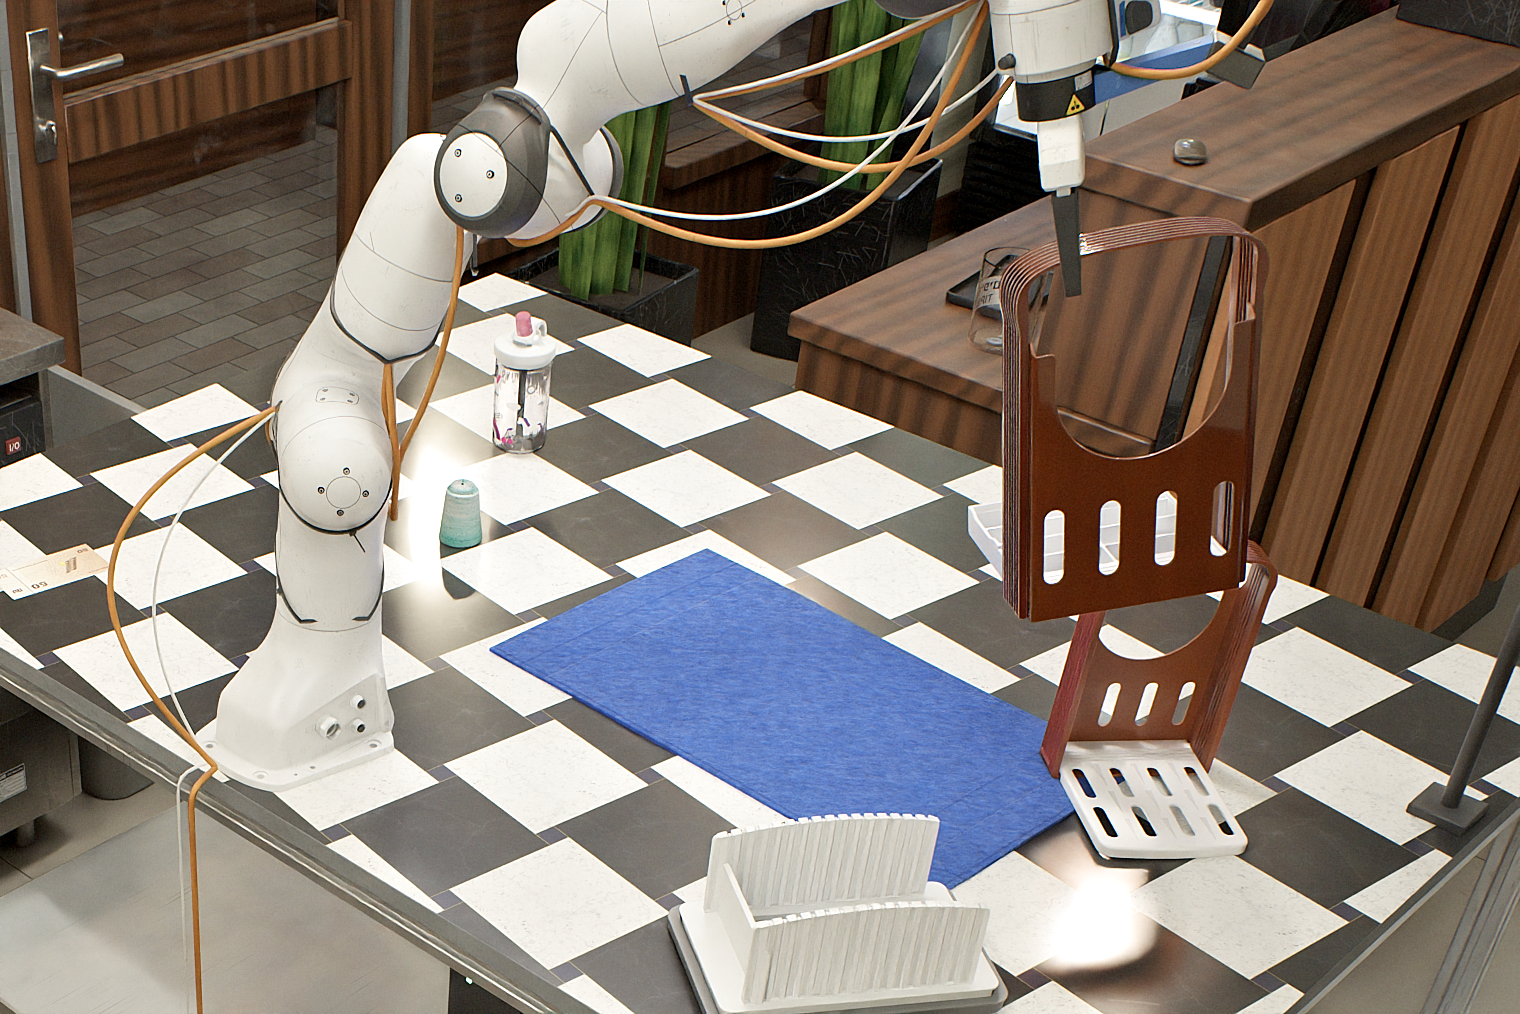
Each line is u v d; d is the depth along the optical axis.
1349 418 3.231
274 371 3.091
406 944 3.146
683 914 2.103
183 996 3.055
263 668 2.311
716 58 1.855
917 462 2.891
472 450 2.908
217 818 2.372
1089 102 1.738
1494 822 2.288
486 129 1.895
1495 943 2.654
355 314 2.075
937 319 3.190
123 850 3.315
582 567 2.671
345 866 2.222
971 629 2.565
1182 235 1.791
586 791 2.307
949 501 2.808
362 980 3.084
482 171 1.899
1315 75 3.010
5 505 2.782
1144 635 2.558
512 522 2.757
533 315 3.246
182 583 2.634
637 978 2.072
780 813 2.277
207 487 2.823
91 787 3.813
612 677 2.471
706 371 3.101
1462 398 3.549
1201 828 2.241
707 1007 2.016
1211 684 2.305
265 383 3.061
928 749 2.365
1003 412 1.915
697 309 5.270
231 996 3.055
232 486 2.826
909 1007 2.017
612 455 2.900
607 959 2.093
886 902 1.960
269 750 2.300
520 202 1.909
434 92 6.617
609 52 1.861
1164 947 2.113
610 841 2.239
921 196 5.018
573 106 1.909
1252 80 1.698
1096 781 2.298
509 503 2.795
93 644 2.526
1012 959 2.098
